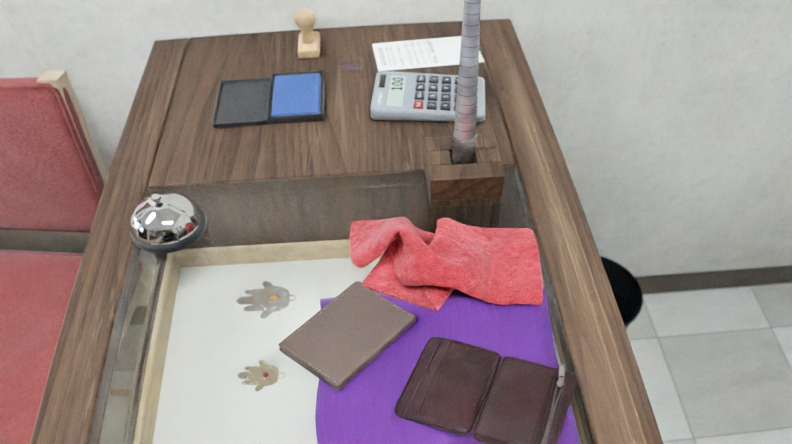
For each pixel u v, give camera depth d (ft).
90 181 3.823
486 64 3.302
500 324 2.243
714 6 3.580
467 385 2.063
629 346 2.169
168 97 3.191
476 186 2.543
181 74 3.322
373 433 1.990
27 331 3.969
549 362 2.136
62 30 3.479
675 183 4.754
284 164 2.828
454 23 3.563
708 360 5.418
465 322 2.254
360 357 2.119
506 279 2.323
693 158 4.556
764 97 4.132
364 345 2.149
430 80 3.107
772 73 3.976
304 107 3.020
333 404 2.060
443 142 2.647
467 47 2.156
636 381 2.079
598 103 4.120
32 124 3.522
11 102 3.422
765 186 4.832
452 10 3.546
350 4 3.484
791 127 4.356
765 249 5.484
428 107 2.967
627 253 5.407
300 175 2.778
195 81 3.274
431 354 2.157
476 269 2.272
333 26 3.587
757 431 4.960
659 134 4.357
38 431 2.014
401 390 2.087
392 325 2.198
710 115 4.240
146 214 2.448
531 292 2.281
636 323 5.700
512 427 1.962
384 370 2.138
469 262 2.272
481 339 2.206
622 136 4.357
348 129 2.972
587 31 3.690
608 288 2.333
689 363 5.408
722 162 4.602
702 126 4.316
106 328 2.281
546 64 3.863
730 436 4.947
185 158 2.878
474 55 2.182
